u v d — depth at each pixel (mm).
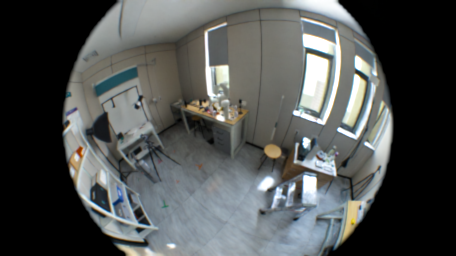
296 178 843
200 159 1935
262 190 1302
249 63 1370
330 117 917
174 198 1144
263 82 1412
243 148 2185
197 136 2603
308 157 1023
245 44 1209
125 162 1521
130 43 776
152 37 1099
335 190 741
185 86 2702
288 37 783
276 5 465
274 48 1009
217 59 1727
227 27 1147
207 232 723
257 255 328
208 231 739
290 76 1103
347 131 793
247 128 2091
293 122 1404
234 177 1572
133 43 859
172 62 2268
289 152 1699
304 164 987
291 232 526
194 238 601
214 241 596
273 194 1202
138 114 1871
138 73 1537
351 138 663
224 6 680
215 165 1810
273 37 909
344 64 404
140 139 2110
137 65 1409
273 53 1064
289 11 463
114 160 1190
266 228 721
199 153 2081
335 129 900
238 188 1382
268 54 1116
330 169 753
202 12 795
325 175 770
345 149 794
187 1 416
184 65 2272
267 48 1068
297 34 670
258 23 868
